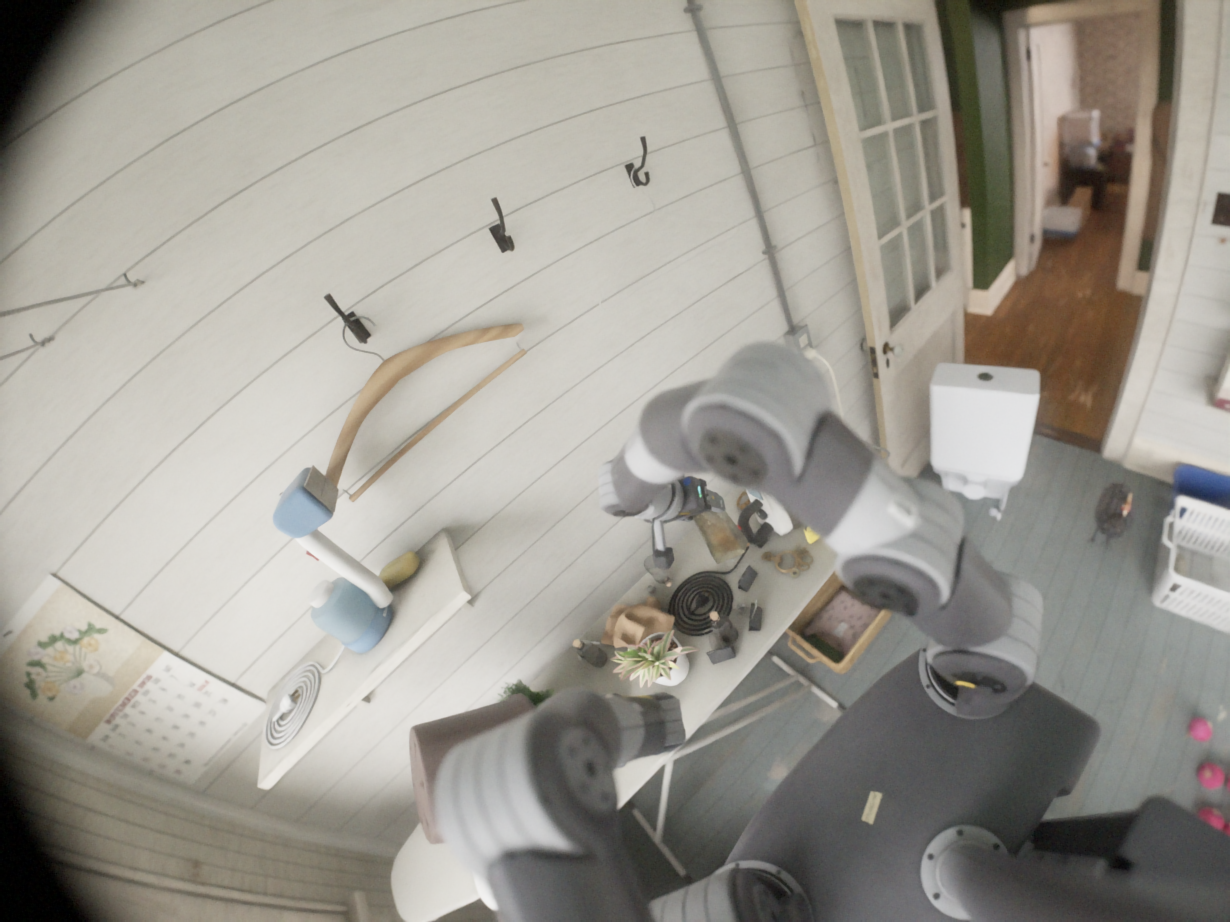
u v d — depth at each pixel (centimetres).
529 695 73.1
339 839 61.7
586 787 18.8
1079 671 118.6
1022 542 163.0
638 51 64.7
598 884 15.5
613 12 58.3
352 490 57.5
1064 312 271.0
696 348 100.0
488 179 57.8
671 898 25.7
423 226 53.8
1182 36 64.6
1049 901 8.7
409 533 66.3
